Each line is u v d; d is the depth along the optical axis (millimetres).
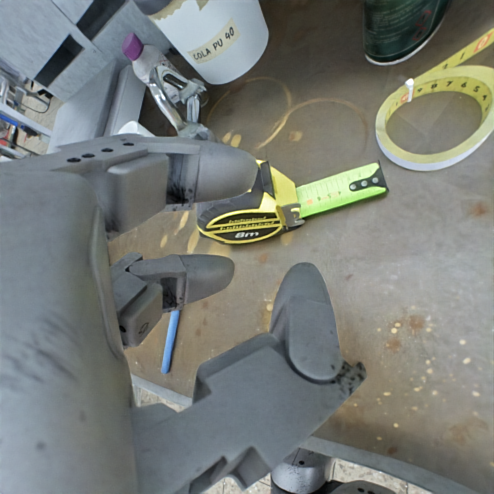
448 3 189
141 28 384
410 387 180
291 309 74
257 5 274
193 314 301
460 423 161
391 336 194
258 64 308
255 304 262
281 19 299
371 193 207
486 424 154
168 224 345
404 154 192
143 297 108
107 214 73
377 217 212
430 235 188
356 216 222
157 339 325
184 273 124
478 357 161
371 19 193
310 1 279
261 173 202
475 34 191
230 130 314
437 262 183
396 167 207
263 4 321
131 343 108
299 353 62
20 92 4751
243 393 51
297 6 289
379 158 216
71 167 57
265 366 57
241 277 275
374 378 195
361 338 206
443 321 175
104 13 477
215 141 274
